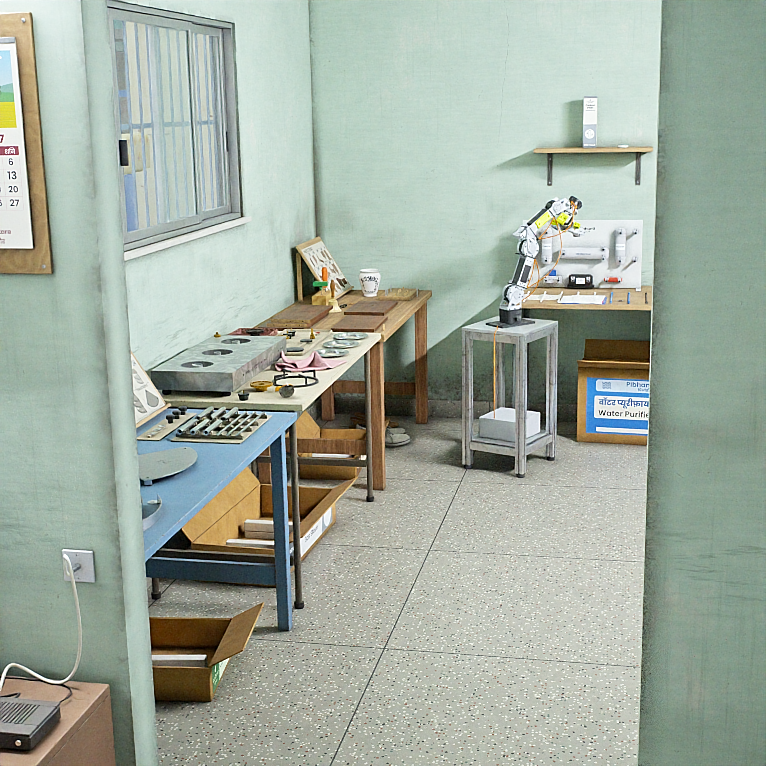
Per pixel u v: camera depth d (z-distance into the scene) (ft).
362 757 10.735
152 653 12.832
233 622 12.645
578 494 17.806
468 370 18.763
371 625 13.457
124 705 8.488
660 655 7.601
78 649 8.112
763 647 7.457
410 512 17.162
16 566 8.409
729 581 7.407
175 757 10.795
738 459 7.225
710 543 7.378
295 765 10.626
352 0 20.972
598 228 20.549
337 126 21.524
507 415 19.154
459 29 20.719
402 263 21.850
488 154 21.096
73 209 7.722
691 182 6.919
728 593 7.425
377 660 12.605
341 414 22.694
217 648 12.102
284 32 19.759
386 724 11.299
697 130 6.848
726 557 7.377
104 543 8.226
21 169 7.660
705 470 7.280
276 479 12.953
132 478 8.380
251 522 16.157
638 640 12.953
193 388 13.608
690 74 6.787
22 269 7.853
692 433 7.244
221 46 17.255
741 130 6.802
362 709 11.588
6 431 8.188
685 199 6.946
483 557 15.408
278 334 17.059
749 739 7.611
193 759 10.756
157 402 13.067
